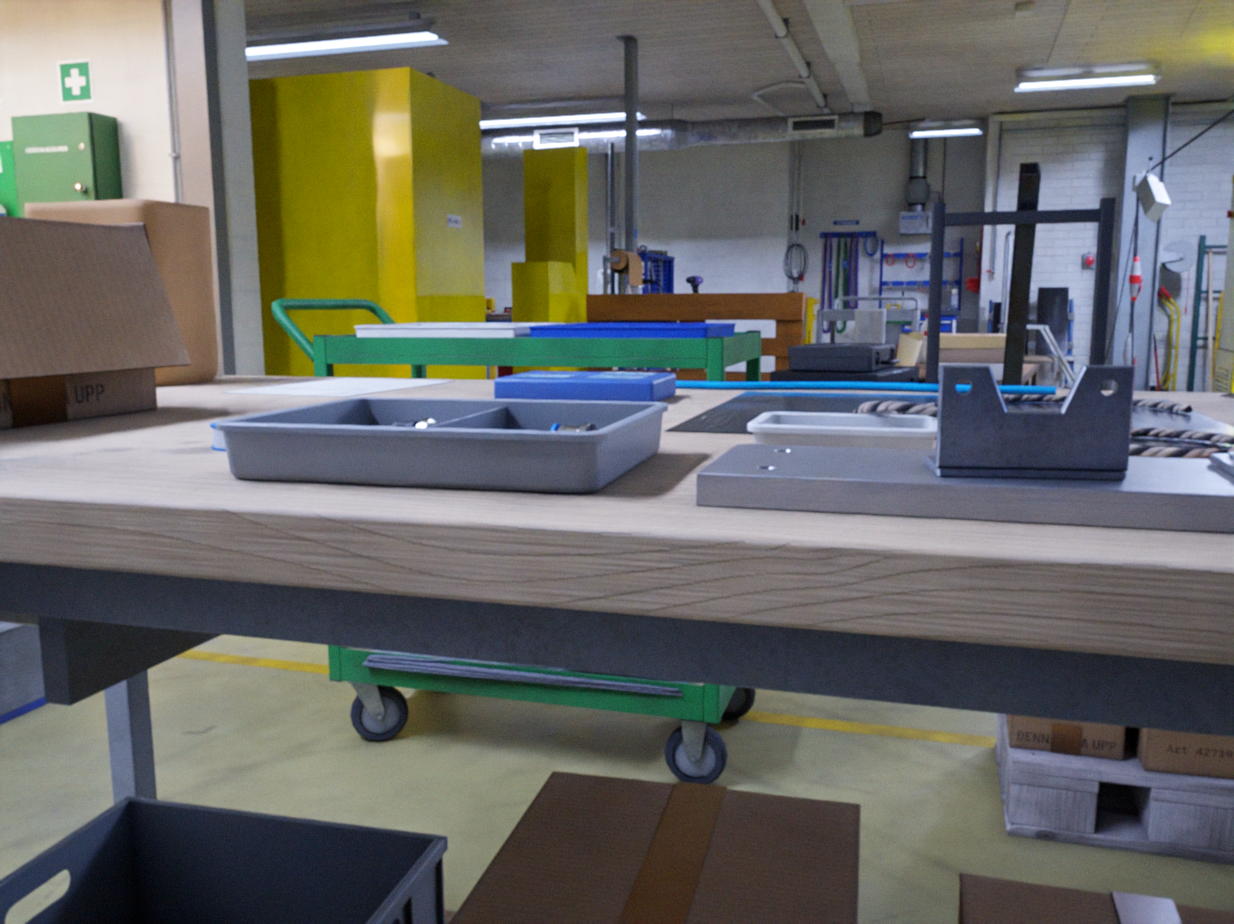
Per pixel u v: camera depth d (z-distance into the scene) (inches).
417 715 96.51
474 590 17.18
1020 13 235.88
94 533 19.30
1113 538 15.49
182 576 18.92
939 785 81.98
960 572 14.87
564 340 78.26
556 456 19.08
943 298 410.85
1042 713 16.28
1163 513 15.96
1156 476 17.36
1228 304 281.68
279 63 289.45
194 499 19.00
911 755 87.43
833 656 17.11
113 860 46.70
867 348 142.74
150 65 154.67
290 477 20.66
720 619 16.03
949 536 15.68
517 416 25.28
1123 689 15.88
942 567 14.93
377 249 166.72
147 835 47.60
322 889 45.73
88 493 19.67
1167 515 15.95
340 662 88.39
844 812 37.94
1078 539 15.44
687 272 413.10
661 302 225.66
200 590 20.63
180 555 18.81
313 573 18.04
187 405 36.90
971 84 322.42
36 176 156.43
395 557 17.52
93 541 19.34
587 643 18.36
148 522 18.90
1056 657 16.09
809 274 424.43
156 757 87.83
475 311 187.58
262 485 20.44
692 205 408.62
